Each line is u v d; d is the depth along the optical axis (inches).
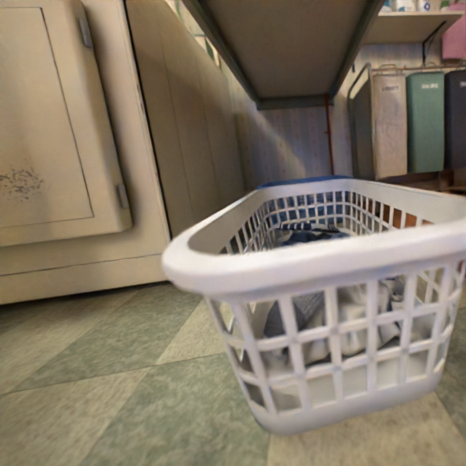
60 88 14.63
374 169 34.97
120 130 17.04
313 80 38.44
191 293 18.10
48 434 8.61
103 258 18.12
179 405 9.22
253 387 9.41
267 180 48.90
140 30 17.71
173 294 18.23
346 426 7.90
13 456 8.00
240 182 42.43
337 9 21.36
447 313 9.52
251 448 7.54
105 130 16.04
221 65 44.69
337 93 48.33
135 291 19.38
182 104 23.15
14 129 14.60
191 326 14.07
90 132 15.26
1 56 13.99
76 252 17.80
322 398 8.82
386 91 34.61
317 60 31.29
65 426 8.84
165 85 20.42
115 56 16.36
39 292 17.77
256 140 47.48
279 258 4.91
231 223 12.28
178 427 8.40
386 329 10.45
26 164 14.95
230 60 26.70
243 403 9.04
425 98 35.66
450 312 8.92
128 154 17.33
